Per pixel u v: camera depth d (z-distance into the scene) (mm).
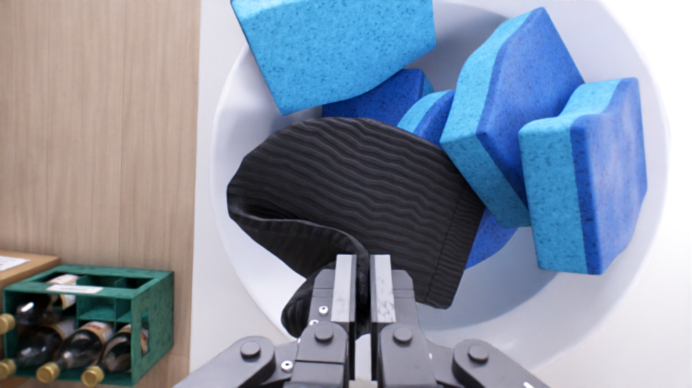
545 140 188
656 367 348
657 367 348
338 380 111
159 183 1171
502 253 327
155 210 1178
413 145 221
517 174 211
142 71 1146
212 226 365
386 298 140
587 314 274
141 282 1192
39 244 1213
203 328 374
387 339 123
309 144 206
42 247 1213
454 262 236
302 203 205
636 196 238
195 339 376
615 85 235
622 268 270
